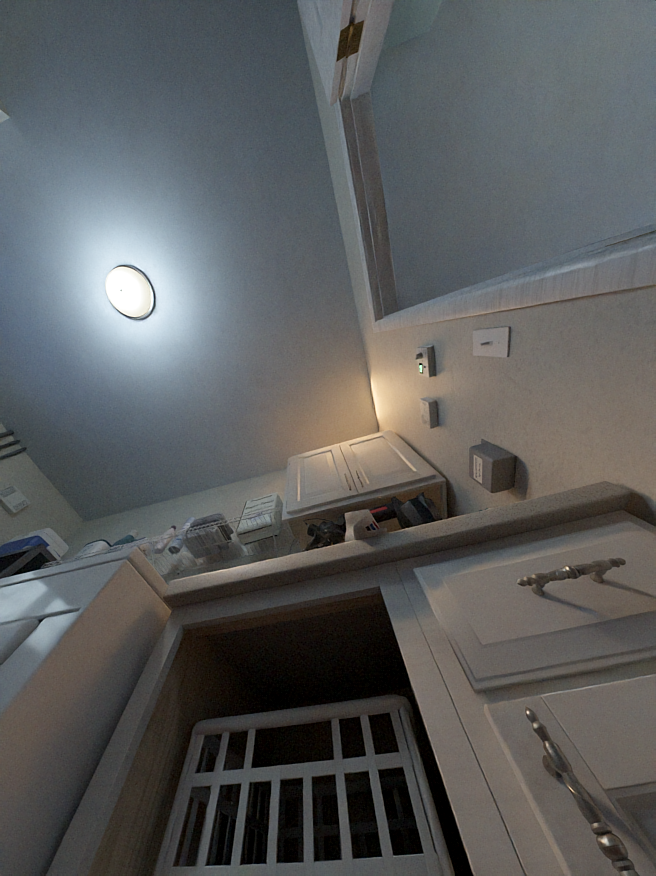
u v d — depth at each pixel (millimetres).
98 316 1624
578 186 1353
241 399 1869
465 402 724
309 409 1905
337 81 864
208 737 377
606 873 140
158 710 355
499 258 1500
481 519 393
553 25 1102
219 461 2095
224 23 1105
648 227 293
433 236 1455
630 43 1120
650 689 199
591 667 228
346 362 1760
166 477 2160
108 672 340
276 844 251
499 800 185
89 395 1848
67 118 1232
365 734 307
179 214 1405
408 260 1505
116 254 1482
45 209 1387
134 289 1483
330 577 417
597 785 169
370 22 703
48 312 1611
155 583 463
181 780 314
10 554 1332
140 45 1131
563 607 269
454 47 1138
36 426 1951
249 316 1632
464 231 1444
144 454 2063
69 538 2141
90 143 1274
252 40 1129
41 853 230
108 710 326
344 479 1145
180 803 295
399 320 982
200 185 1352
